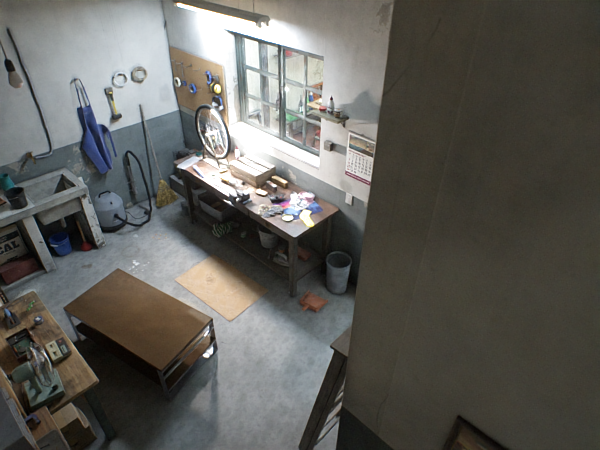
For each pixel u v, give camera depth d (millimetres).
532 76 986
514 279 1251
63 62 4412
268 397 3562
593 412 1257
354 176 3903
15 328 3143
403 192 1403
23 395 2716
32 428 2412
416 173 1333
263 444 3253
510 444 1559
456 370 1591
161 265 4832
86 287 4544
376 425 2185
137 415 3424
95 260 4885
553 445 1418
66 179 4743
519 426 1489
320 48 3551
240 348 3948
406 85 1225
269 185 4482
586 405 1263
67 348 2973
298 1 3501
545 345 1273
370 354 1945
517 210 1152
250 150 4903
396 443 2123
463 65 1087
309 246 4902
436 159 1261
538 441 1457
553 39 926
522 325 1300
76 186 4557
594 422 1269
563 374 1273
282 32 3772
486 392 1531
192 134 5693
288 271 4492
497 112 1078
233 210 5224
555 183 1053
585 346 1184
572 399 1288
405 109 1262
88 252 4994
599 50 878
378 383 2003
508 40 989
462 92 1119
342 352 2154
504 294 1297
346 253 4430
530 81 994
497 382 1473
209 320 3649
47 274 4694
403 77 1221
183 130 5820
